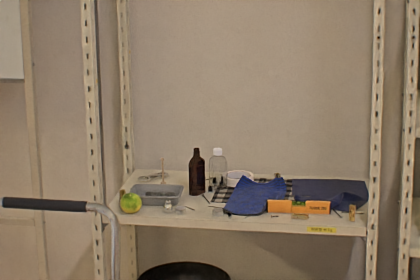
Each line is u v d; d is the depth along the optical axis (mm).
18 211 3783
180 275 3639
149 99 3562
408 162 3017
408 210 3020
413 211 3343
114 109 3596
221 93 3509
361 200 3254
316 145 3501
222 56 3470
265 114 3502
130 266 3680
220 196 3319
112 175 3671
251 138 3536
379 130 2947
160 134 3592
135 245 3654
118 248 2470
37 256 3550
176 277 3637
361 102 3429
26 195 3757
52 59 3583
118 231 2467
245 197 3293
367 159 3483
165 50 3500
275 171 3555
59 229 3773
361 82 3409
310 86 3445
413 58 2886
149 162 3630
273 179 3379
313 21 3379
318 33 3388
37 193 3478
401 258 3068
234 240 3659
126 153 3555
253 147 3544
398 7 3314
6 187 3763
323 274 3635
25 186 3747
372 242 3091
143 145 3615
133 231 3637
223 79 3493
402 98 3400
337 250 3599
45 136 3674
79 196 3719
